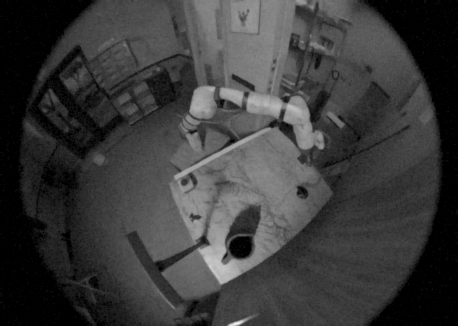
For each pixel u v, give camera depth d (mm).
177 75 2088
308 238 507
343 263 186
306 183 635
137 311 517
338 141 1677
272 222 551
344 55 1016
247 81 794
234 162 717
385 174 385
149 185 1428
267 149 752
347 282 116
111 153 1748
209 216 579
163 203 1316
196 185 658
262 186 643
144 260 142
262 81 664
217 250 497
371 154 774
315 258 320
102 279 638
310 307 126
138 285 764
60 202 968
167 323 512
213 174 686
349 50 856
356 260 151
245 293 370
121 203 1295
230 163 715
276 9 234
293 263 399
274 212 574
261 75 649
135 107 2019
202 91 336
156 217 1232
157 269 143
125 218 1197
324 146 366
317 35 633
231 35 576
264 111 330
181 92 1940
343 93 1551
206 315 439
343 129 1477
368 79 889
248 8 313
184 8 600
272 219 558
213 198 623
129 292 669
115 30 576
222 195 629
